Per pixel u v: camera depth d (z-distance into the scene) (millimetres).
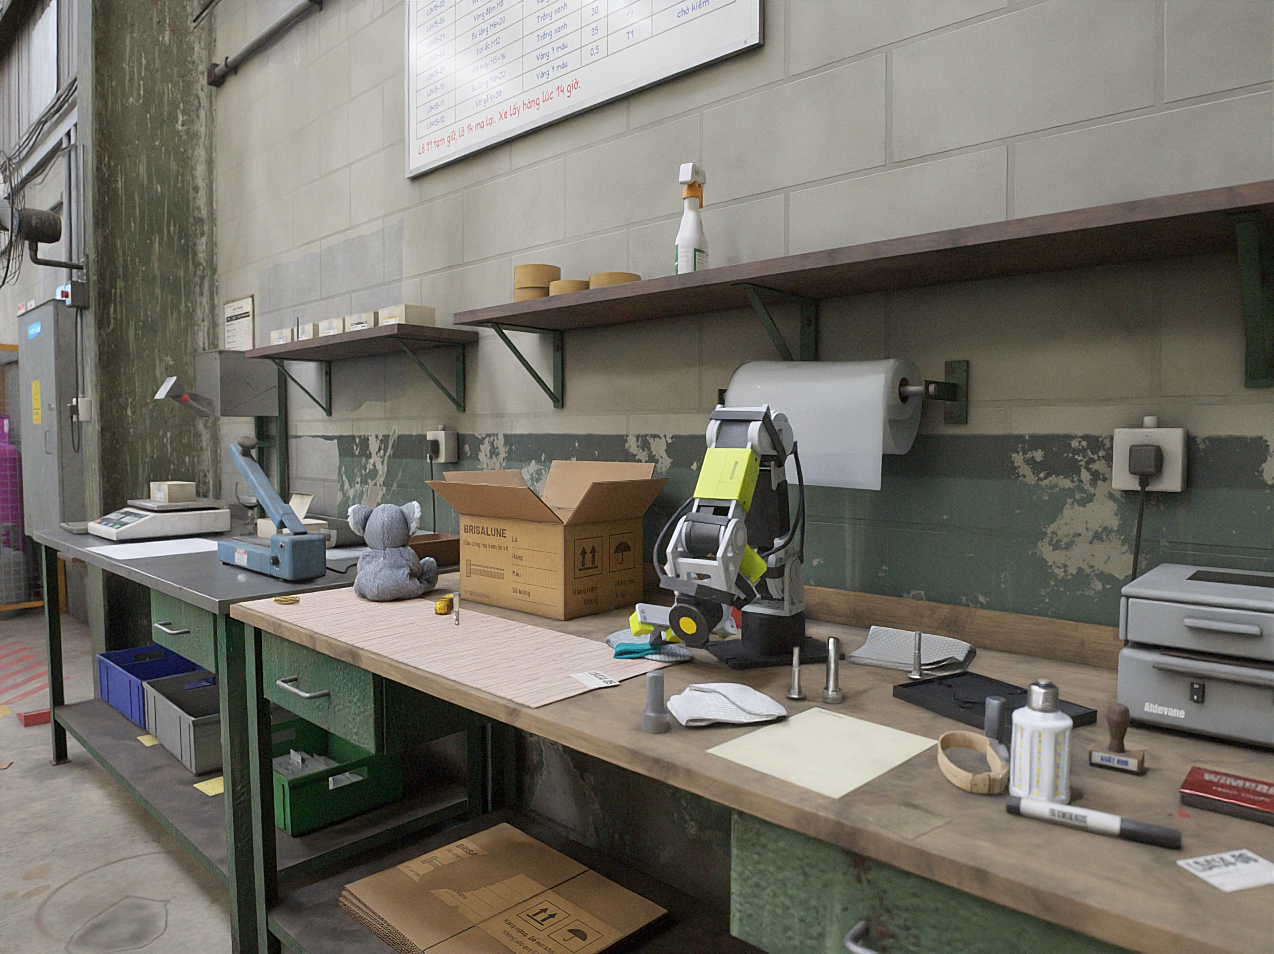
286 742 2287
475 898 1599
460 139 2135
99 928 1860
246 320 3110
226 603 1650
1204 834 665
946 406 1311
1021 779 735
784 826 743
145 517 2534
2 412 6262
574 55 1837
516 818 2032
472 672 1138
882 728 923
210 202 3304
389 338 2033
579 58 1827
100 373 3094
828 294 1420
